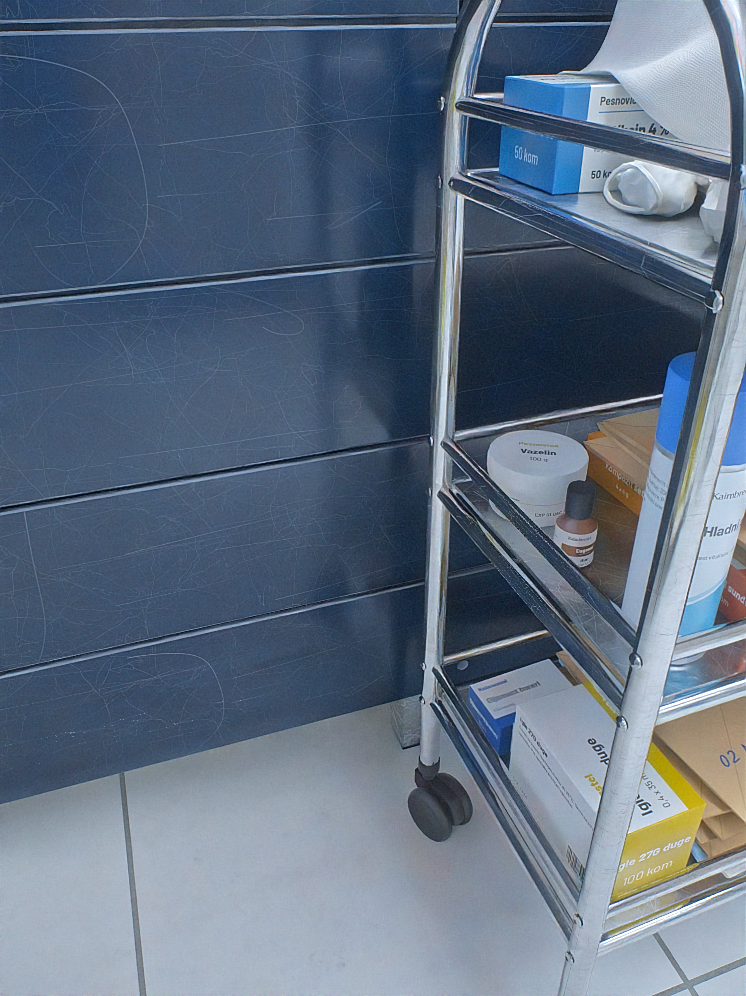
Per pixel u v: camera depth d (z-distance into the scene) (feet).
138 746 2.383
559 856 1.837
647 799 1.812
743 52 0.895
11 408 1.765
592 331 2.176
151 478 1.961
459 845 2.668
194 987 2.285
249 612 2.269
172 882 2.560
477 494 2.025
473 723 2.177
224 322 1.827
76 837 2.700
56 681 2.169
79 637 2.122
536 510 1.867
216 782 2.889
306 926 2.436
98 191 1.607
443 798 2.601
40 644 2.093
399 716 2.937
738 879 1.939
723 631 1.363
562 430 2.315
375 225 1.830
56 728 2.248
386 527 2.279
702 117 1.332
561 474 1.816
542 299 2.074
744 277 0.969
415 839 2.689
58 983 2.295
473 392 2.147
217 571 2.163
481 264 1.967
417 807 2.672
